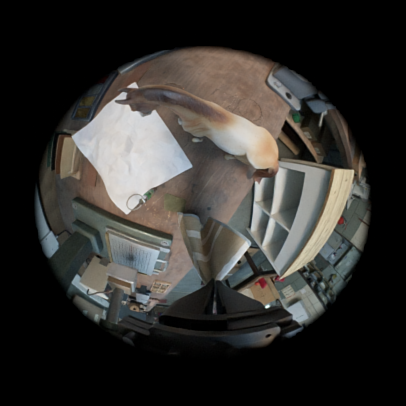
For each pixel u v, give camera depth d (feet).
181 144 0.620
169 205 0.789
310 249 1.740
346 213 2.692
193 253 0.411
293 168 1.720
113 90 0.309
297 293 3.423
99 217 0.662
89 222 0.665
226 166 0.724
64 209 0.628
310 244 1.565
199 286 7.745
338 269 4.764
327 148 1.754
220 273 0.314
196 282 7.209
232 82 0.417
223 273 0.314
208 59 0.285
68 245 0.417
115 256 0.783
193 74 0.367
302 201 1.675
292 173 2.396
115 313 0.299
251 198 4.231
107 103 0.355
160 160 0.622
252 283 3.061
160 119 0.505
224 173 0.745
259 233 4.342
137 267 0.882
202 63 0.309
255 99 0.491
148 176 0.654
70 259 0.355
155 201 0.772
